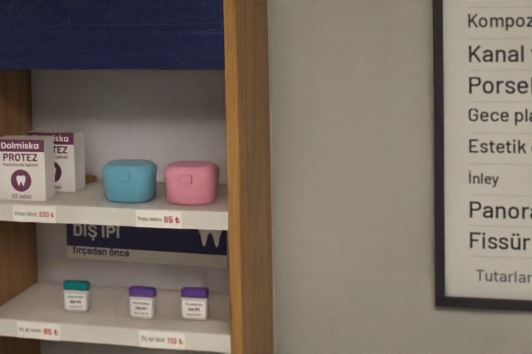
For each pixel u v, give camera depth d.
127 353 1.989
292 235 1.926
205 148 1.923
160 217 1.713
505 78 1.799
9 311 1.844
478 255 1.828
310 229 1.916
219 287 1.932
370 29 1.866
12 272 1.924
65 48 1.740
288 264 1.931
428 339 1.869
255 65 1.783
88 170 1.988
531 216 1.800
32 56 1.757
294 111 1.911
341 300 1.908
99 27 1.722
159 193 1.843
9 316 1.816
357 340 1.904
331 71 1.889
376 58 1.866
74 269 2.008
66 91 1.991
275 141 1.924
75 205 1.760
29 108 2.000
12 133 1.930
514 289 1.815
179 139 1.936
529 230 1.802
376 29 1.863
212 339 1.702
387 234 1.878
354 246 1.896
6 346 1.897
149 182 1.769
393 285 1.881
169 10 1.688
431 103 1.844
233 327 1.690
